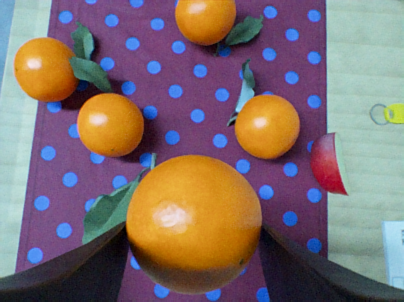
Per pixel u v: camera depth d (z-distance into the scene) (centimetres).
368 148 33.0
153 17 34.1
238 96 33.2
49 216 30.7
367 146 33.0
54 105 32.3
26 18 33.7
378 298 5.7
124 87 32.9
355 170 32.6
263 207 31.6
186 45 33.8
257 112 27.0
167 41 33.8
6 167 31.3
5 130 31.9
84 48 32.6
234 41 33.0
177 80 33.2
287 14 34.7
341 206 32.0
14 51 33.1
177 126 32.5
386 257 31.2
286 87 33.5
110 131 26.2
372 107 33.2
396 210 32.1
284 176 32.1
